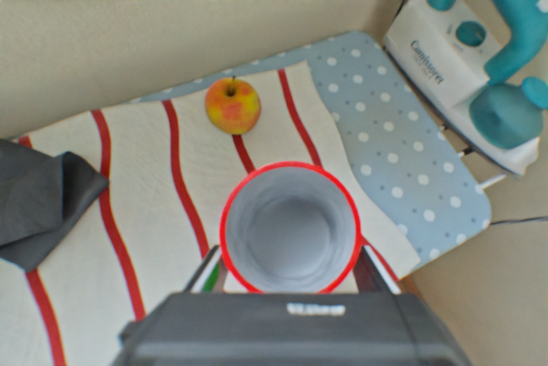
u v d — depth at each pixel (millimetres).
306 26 382
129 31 279
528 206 494
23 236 230
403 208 298
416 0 333
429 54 332
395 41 367
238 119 264
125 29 275
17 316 235
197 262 261
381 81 352
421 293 1016
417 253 283
